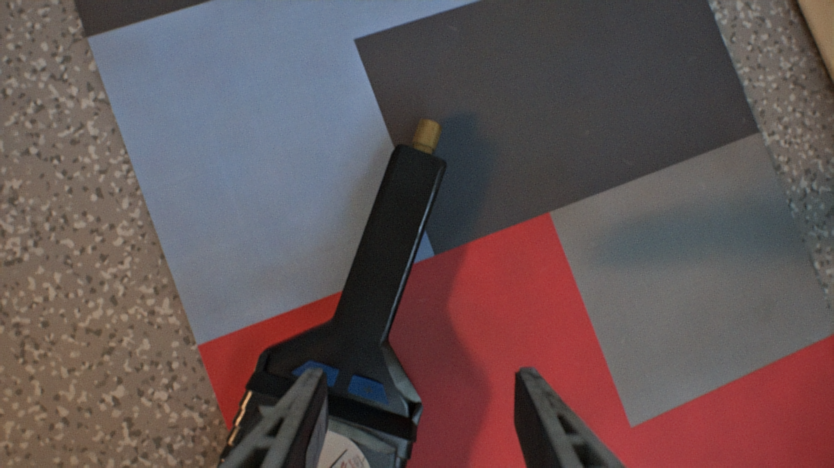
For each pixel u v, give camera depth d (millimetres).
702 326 257
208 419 229
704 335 257
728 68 269
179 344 230
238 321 231
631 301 254
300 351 211
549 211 252
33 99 230
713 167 264
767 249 264
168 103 234
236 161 236
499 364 243
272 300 233
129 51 233
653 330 254
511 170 251
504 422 242
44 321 224
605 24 262
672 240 258
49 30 232
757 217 265
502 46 255
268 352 212
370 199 242
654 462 249
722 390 256
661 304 255
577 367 248
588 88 259
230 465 100
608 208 255
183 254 230
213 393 230
